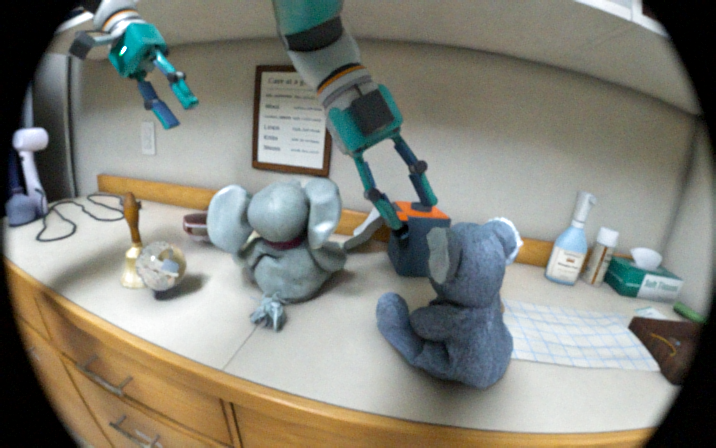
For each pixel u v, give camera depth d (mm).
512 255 325
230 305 402
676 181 565
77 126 864
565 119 596
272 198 369
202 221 528
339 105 261
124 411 402
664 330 389
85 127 856
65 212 647
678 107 501
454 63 609
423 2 405
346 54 259
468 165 674
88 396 438
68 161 888
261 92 702
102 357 351
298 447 307
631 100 541
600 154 600
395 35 579
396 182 720
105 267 432
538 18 368
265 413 270
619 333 389
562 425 242
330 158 731
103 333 298
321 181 382
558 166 632
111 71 767
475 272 283
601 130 583
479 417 260
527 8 348
